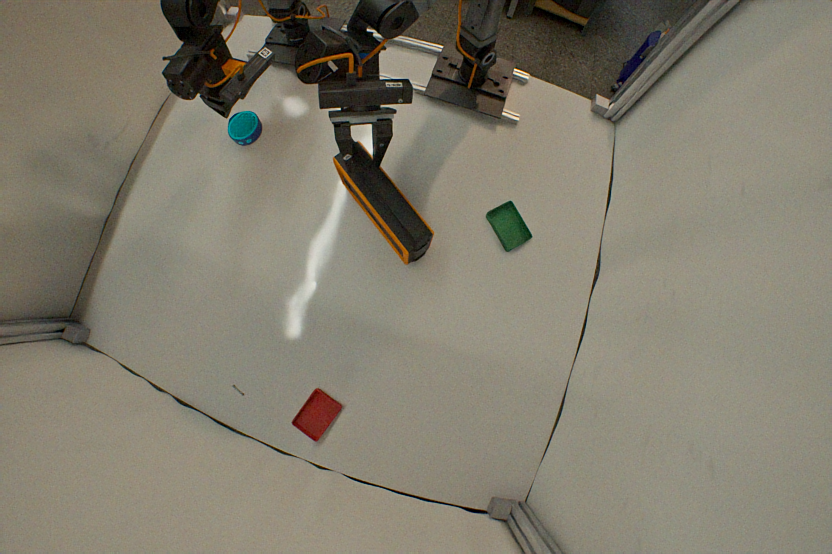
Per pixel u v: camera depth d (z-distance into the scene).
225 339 0.686
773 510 0.236
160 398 0.610
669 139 0.562
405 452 0.661
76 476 0.336
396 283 0.726
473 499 0.644
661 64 0.590
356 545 0.414
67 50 0.526
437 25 1.767
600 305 0.682
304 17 0.696
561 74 1.740
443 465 0.658
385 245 0.739
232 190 0.749
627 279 0.615
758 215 0.325
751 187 0.340
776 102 0.335
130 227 0.720
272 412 0.663
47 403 0.430
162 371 0.661
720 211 0.391
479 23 0.587
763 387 0.266
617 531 0.366
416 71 0.827
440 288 0.727
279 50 0.799
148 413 0.535
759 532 0.241
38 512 0.298
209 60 0.491
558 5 1.741
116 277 0.695
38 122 0.518
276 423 0.659
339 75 0.444
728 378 0.306
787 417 0.243
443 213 0.758
